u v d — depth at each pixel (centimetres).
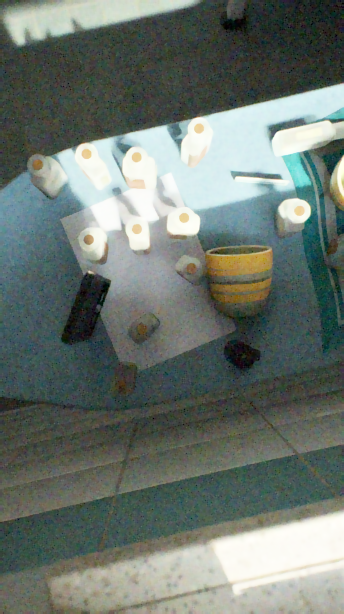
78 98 170.0
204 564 38.5
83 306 64.8
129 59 170.2
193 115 169.9
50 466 83.9
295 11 170.4
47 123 169.9
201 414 97.0
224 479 59.2
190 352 80.8
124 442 88.5
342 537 38.6
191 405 108.3
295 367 80.7
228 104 170.0
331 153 81.2
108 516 56.4
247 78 170.1
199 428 86.3
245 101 170.0
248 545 38.6
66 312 80.9
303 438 68.2
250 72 170.1
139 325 70.0
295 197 81.2
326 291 80.8
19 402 168.4
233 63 170.1
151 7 170.5
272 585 38.5
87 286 64.5
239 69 170.1
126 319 80.8
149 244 74.5
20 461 93.0
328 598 38.5
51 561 48.1
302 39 170.3
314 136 76.8
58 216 81.1
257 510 48.9
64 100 170.0
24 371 80.7
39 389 80.7
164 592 38.5
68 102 170.0
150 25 170.4
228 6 161.3
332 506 39.9
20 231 81.1
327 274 80.9
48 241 81.1
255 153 81.3
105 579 38.5
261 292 74.1
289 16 170.4
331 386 96.8
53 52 170.2
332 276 80.9
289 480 54.6
